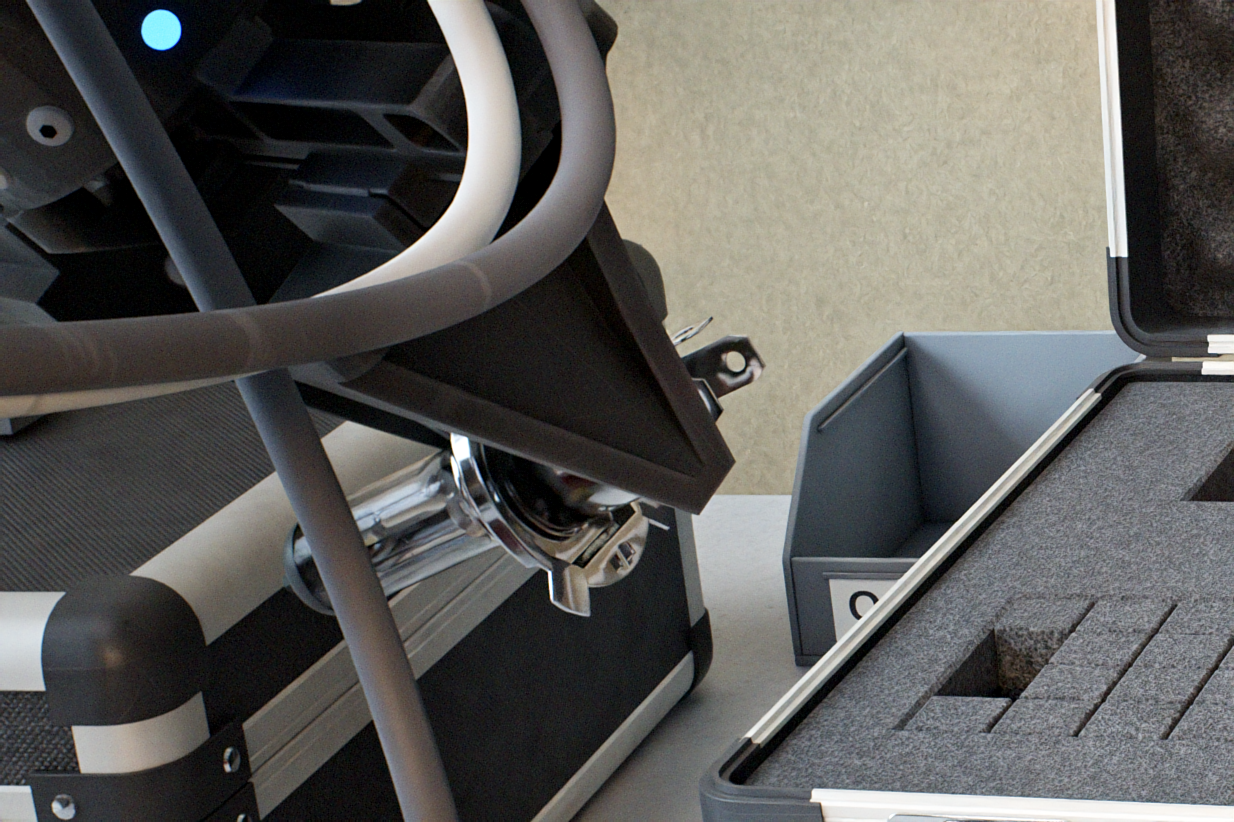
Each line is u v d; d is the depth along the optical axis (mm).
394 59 422
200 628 783
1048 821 751
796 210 1289
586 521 529
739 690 1097
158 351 300
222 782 792
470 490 515
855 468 1159
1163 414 1032
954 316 1288
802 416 1317
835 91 1269
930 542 1206
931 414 1212
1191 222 1099
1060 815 751
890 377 1192
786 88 1273
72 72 382
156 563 793
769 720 813
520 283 349
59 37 380
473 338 472
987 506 952
